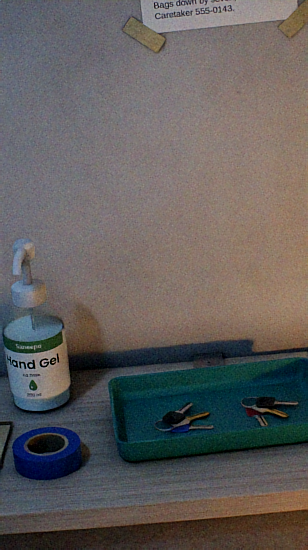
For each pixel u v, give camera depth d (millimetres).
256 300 1326
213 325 1335
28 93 1229
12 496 1119
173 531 1122
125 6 1201
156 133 1252
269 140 1260
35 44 1211
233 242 1300
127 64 1223
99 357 1343
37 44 1211
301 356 1328
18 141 1248
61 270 1303
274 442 1160
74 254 1297
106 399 1272
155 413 1231
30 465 1138
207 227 1292
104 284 1311
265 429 1152
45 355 1229
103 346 1338
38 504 1105
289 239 1302
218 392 1261
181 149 1259
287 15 1210
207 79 1233
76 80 1227
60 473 1141
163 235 1293
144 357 1346
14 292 1221
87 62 1220
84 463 1163
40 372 1234
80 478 1140
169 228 1291
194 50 1221
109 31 1210
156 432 1198
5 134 1244
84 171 1263
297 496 1100
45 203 1274
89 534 1119
